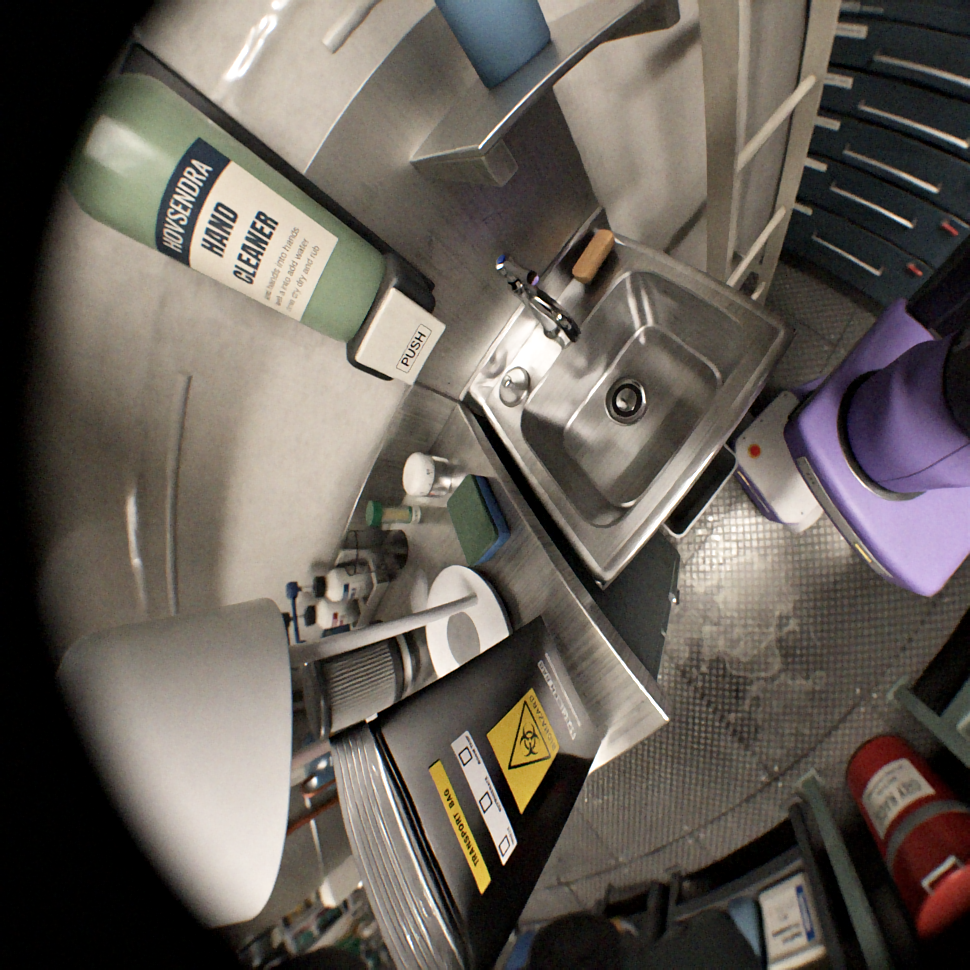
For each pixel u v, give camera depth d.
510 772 0.122
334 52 0.097
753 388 0.267
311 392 0.236
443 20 0.125
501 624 0.271
